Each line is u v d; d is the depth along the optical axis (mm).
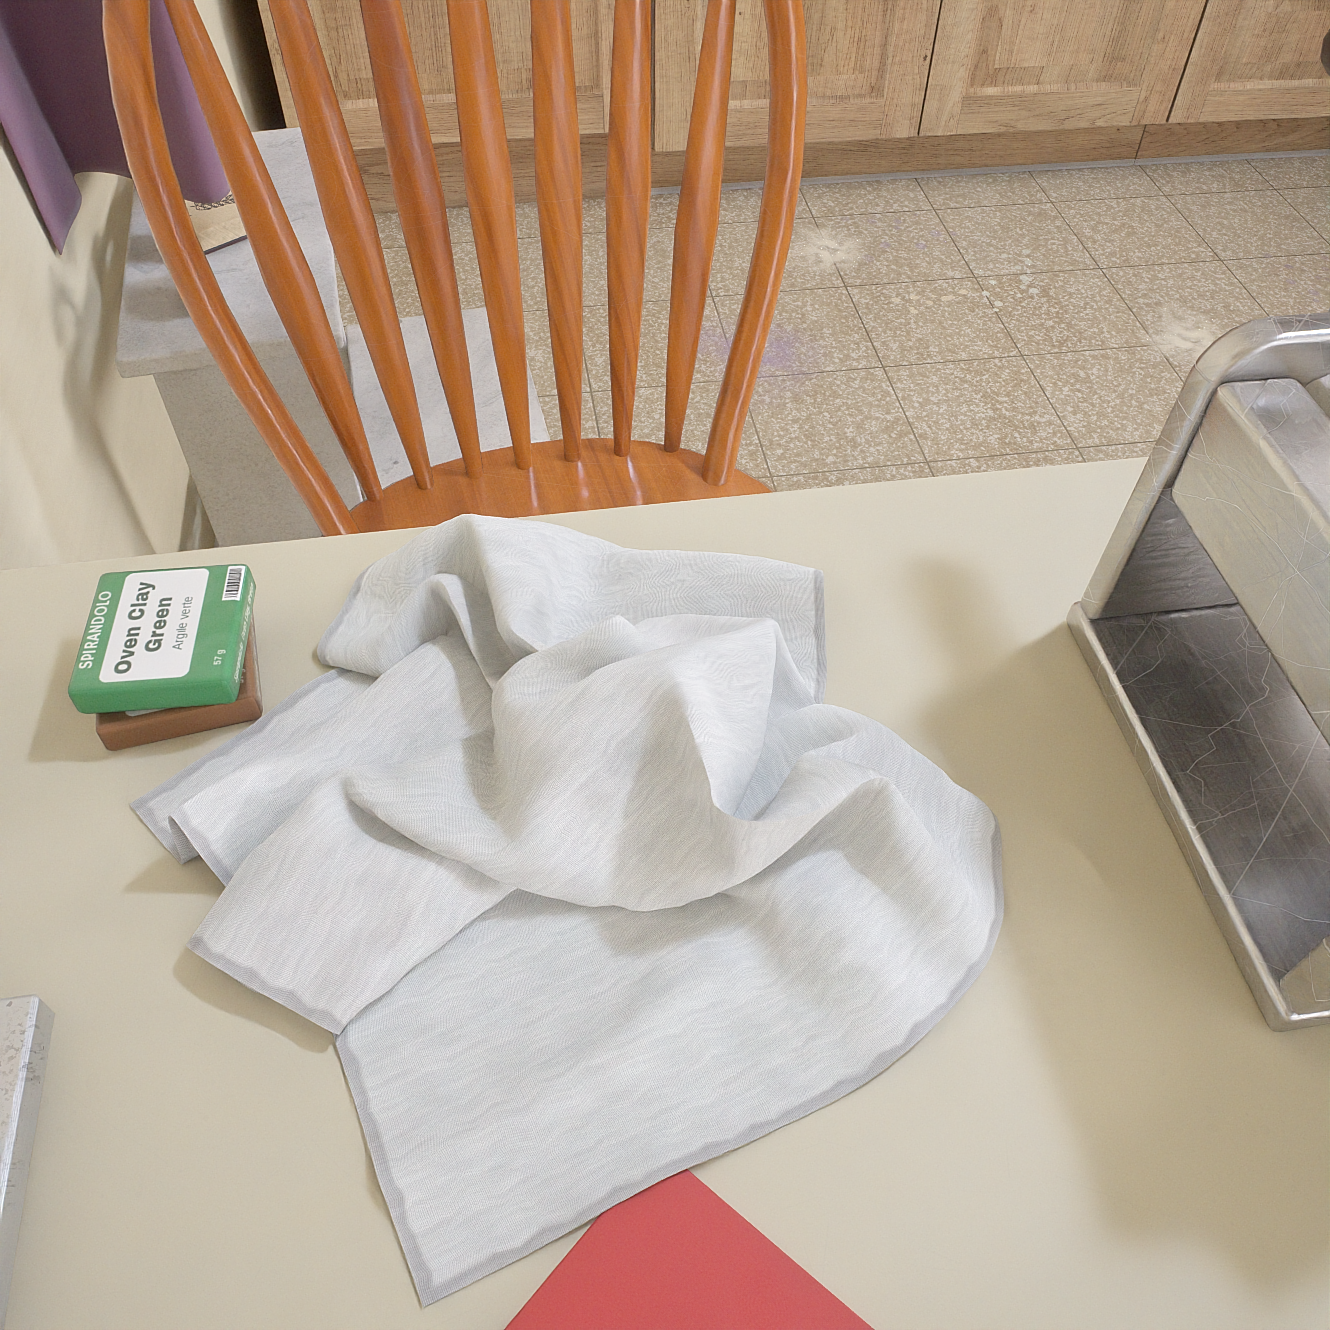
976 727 413
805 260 1997
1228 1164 317
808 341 1843
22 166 911
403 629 417
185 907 364
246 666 409
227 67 1760
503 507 933
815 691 420
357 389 1344
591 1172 312
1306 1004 327
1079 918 365
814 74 1948
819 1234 305
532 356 1808
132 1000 344
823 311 1898
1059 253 2025
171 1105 324
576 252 852
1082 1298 295
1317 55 2055
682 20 1847
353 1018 340
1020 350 1836
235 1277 296
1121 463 508
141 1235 302
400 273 1956
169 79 931
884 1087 330
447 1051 334
